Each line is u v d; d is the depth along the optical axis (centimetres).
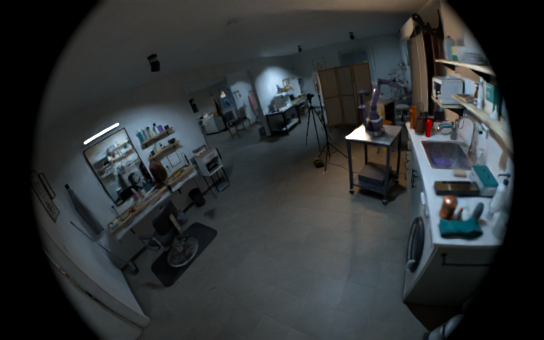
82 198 177.2
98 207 198.1
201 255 223.9
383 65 519.6
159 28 101.5
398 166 214.3
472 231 55.4
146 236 179.2
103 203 205.3
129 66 142.4
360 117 400.2
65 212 146.3
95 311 90.4
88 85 116.8
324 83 401.9
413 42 192.2
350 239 183.5
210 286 177.9
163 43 134.0
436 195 89.9
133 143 245.3
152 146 274.0
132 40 96.1
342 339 100.3
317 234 205.1
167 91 286.5
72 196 159.8
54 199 128.2
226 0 100.7
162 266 217.5
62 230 107.3
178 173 299.0
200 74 341.6
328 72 387.5
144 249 258.0
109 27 62.6
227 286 174.1
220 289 172.2
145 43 113.9
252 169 408.5
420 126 152.0
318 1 141.5
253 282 172.2
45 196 102.2
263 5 129.4
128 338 109.4
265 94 537.4
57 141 141.6
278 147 477.5
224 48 252.1
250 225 252.7
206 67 351.7
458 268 63.5
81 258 112.4
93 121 186.7
